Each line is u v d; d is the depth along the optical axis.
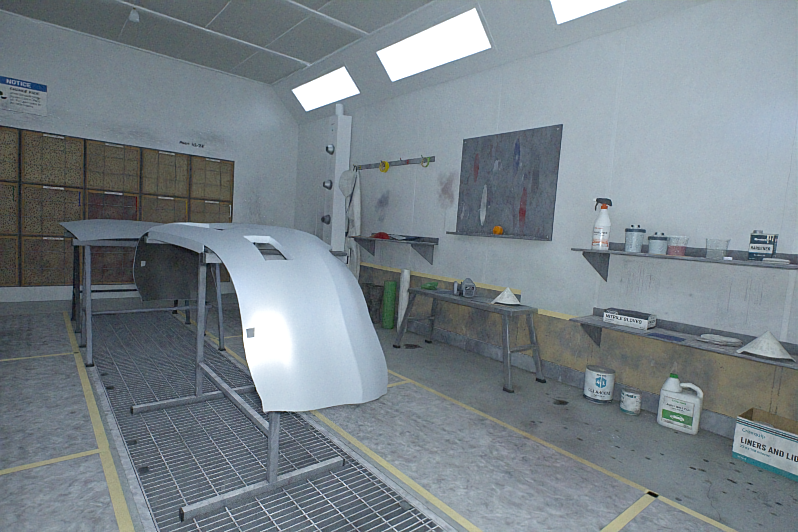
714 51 2.317
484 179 3.484
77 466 1.621
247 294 1.128
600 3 2.655
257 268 1.183
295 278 1.204
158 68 4.838
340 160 4.957
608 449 2.045
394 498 1.564
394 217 4.376
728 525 1.537
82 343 3.015
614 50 2.717
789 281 2.084
